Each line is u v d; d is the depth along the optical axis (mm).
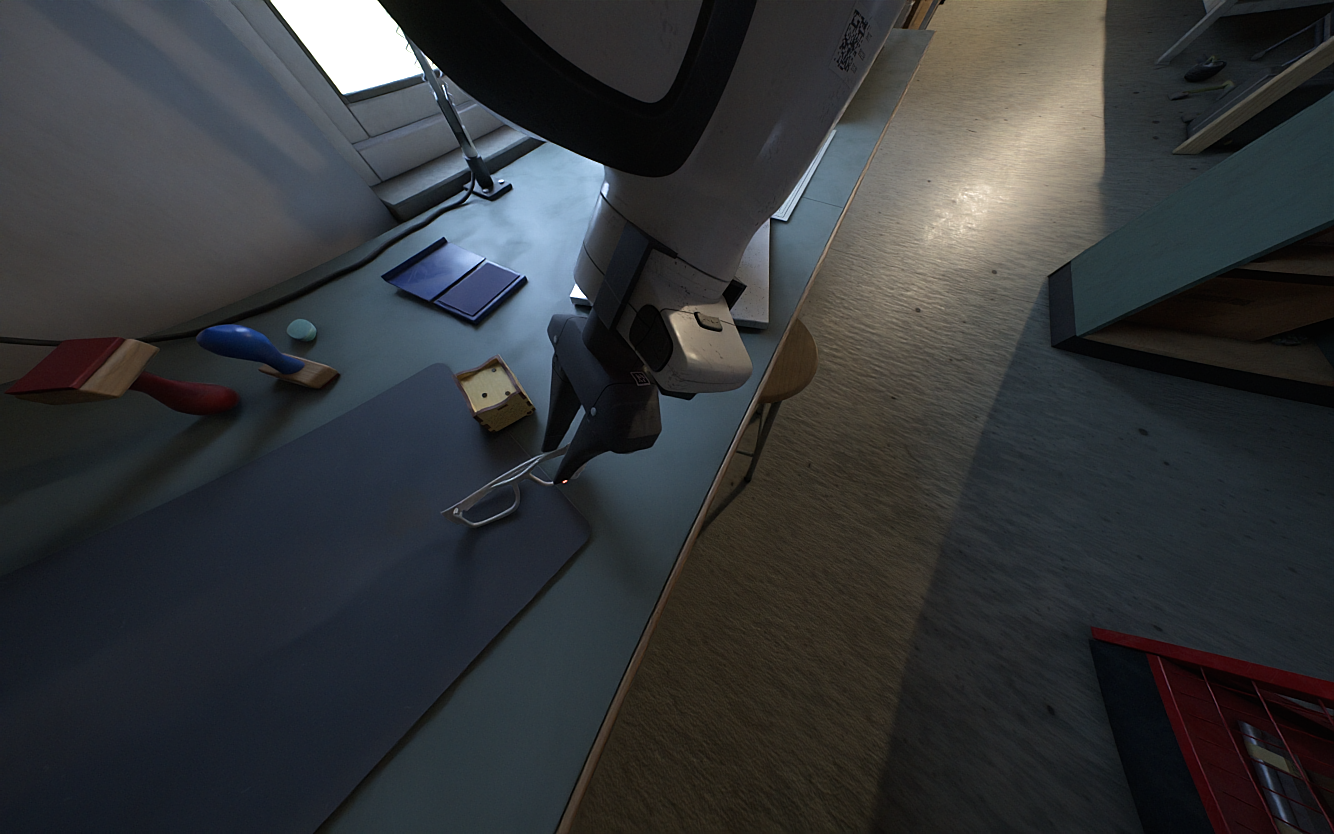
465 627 251
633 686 824
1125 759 813
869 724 808
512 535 284
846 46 106
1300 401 1312
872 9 104
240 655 246
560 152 660
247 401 351
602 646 249
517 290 451
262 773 220
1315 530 1094
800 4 97
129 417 340
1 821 221
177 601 263
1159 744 785
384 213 520
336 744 223
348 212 487
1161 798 768
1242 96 2155
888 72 900
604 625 255
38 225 352
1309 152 1116
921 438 1201
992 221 1927
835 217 562
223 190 404
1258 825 714
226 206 409
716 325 158
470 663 241
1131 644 850
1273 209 1091
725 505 1057
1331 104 1156
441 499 298
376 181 531
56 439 329
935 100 2793
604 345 191
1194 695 789
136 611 261
